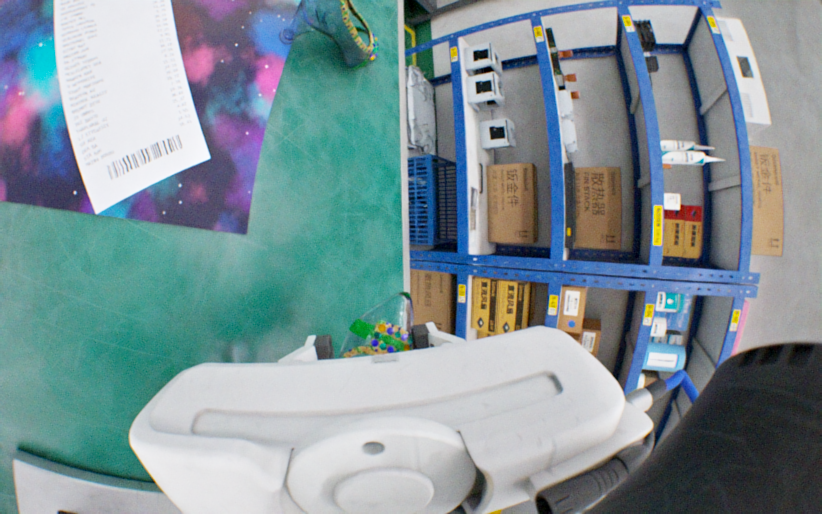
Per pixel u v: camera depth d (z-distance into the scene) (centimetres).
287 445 6.9
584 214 119.2
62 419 5.8
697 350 84.1
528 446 6.3
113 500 6.2
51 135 5.9
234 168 15.5
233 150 15.3
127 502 6.9
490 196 146.3
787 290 53.5
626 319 118.0
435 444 6.5
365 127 25.1
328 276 22.8
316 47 19.4
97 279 9.0
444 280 146.6
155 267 11.9
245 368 11.2
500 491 6.2
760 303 66.6
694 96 79.5
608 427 6.6
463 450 6.7
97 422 7.7
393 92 28.0
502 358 11.1
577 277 98.9
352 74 23.1
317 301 21.9
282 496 5.9
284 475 5.7
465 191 125.8
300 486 6.3
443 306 147.9
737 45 39.4
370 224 26.6
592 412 6.9
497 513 108.4
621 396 7.2
